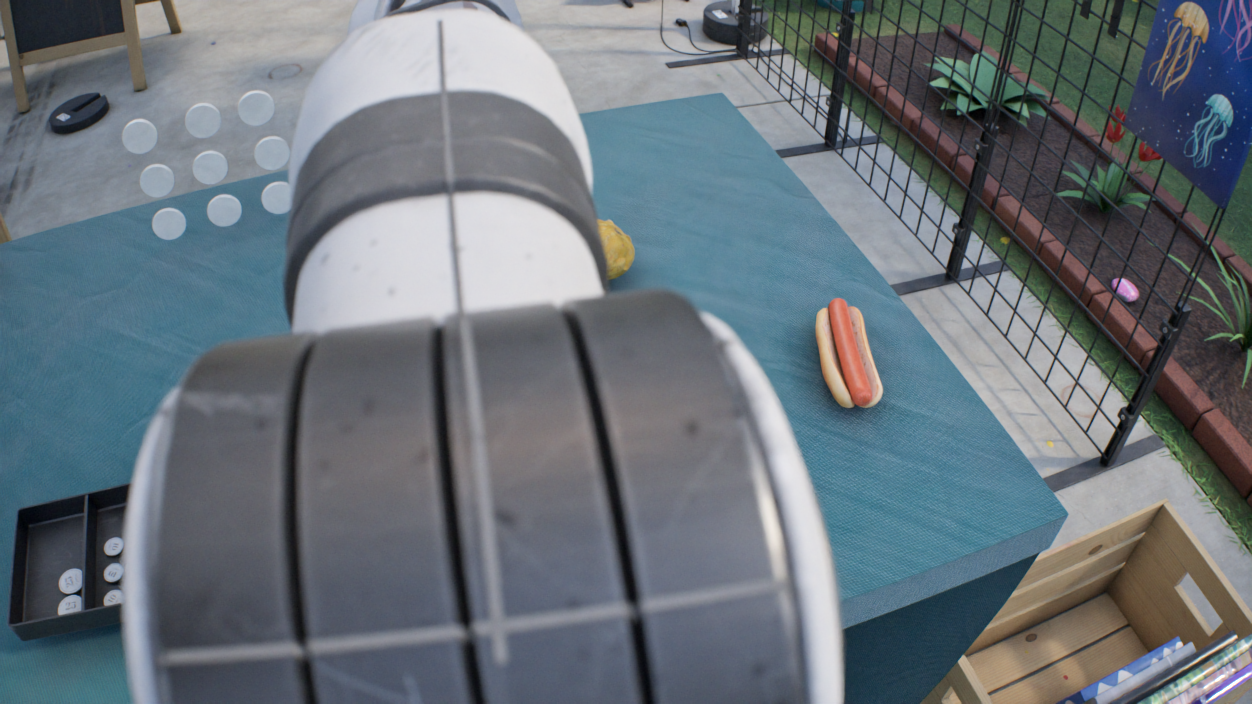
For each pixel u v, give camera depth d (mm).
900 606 752
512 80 145
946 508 767
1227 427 1745
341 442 78
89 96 2827
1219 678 1028
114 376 865
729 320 934
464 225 116
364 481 76
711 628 74
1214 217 1339
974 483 786
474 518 75
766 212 1070
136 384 858
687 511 77
